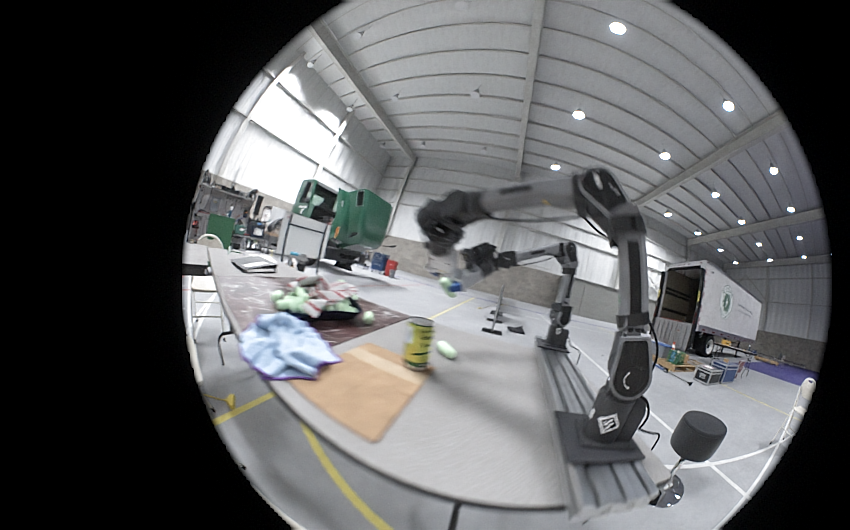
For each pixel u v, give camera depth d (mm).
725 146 3808
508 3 1706
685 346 5272
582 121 7765
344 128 7878
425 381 396
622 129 7202
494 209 383
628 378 217
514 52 4257
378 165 13489
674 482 492
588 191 265
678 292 7572
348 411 205
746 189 4906
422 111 8731
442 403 336
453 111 8776
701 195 8534
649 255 14919
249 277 361
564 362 644
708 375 2272
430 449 209
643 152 8113
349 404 221
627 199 241
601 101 5838
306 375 214
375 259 8267
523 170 14591
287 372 186
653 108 4919
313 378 219
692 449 435
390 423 228
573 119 7834
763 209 4658
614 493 124
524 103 6786
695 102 3108
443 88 6834
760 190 3873
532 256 757
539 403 420
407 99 7491
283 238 1454
